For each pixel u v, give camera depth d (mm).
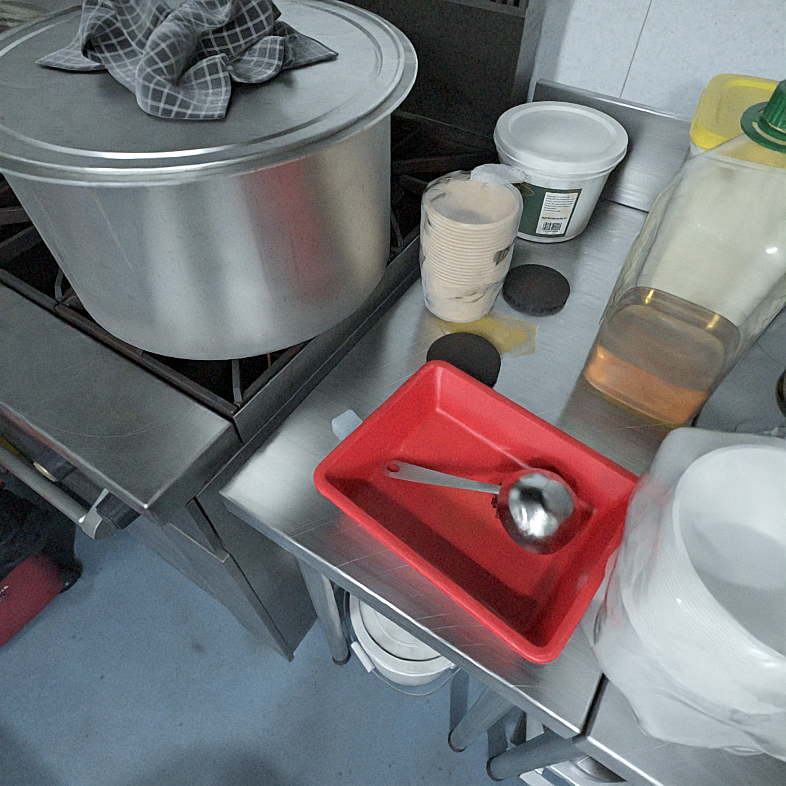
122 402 568
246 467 572
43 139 417
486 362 648
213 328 534
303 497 551
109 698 1190
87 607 1311
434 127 923
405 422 581
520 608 483
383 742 1144
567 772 939
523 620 476
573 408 625
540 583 497
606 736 424
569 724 429
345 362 666
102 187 383
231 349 560
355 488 551
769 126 418
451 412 608
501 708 664
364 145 492
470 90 845
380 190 561
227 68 459
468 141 906
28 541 1096
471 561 509
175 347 557
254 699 1192
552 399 633
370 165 517
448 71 844
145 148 409
